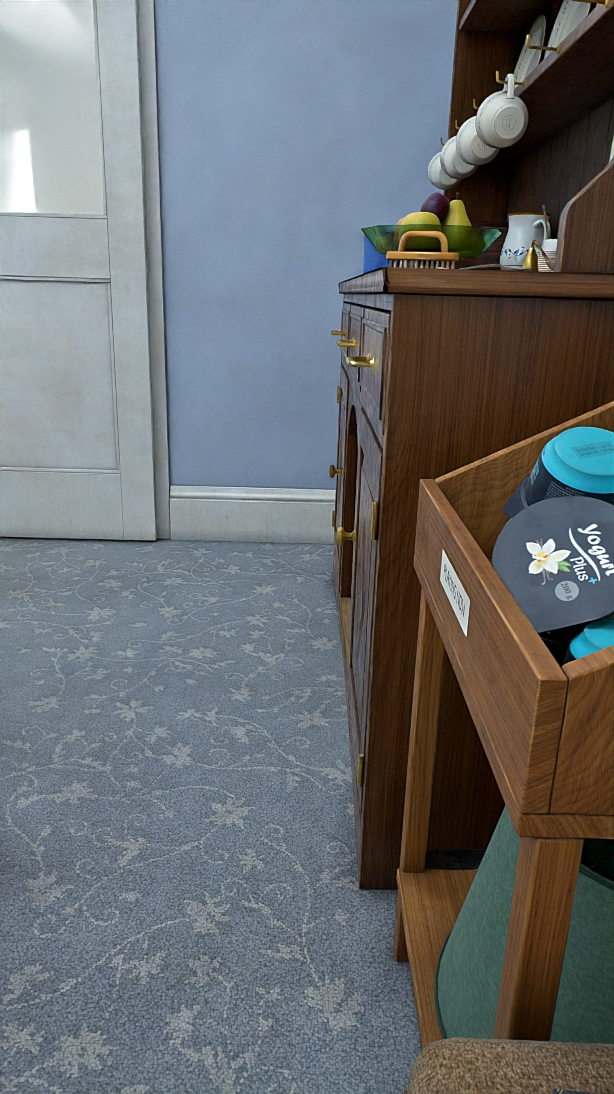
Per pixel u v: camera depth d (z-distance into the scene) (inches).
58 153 88.95
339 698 64.88
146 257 92.74
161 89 88.56
